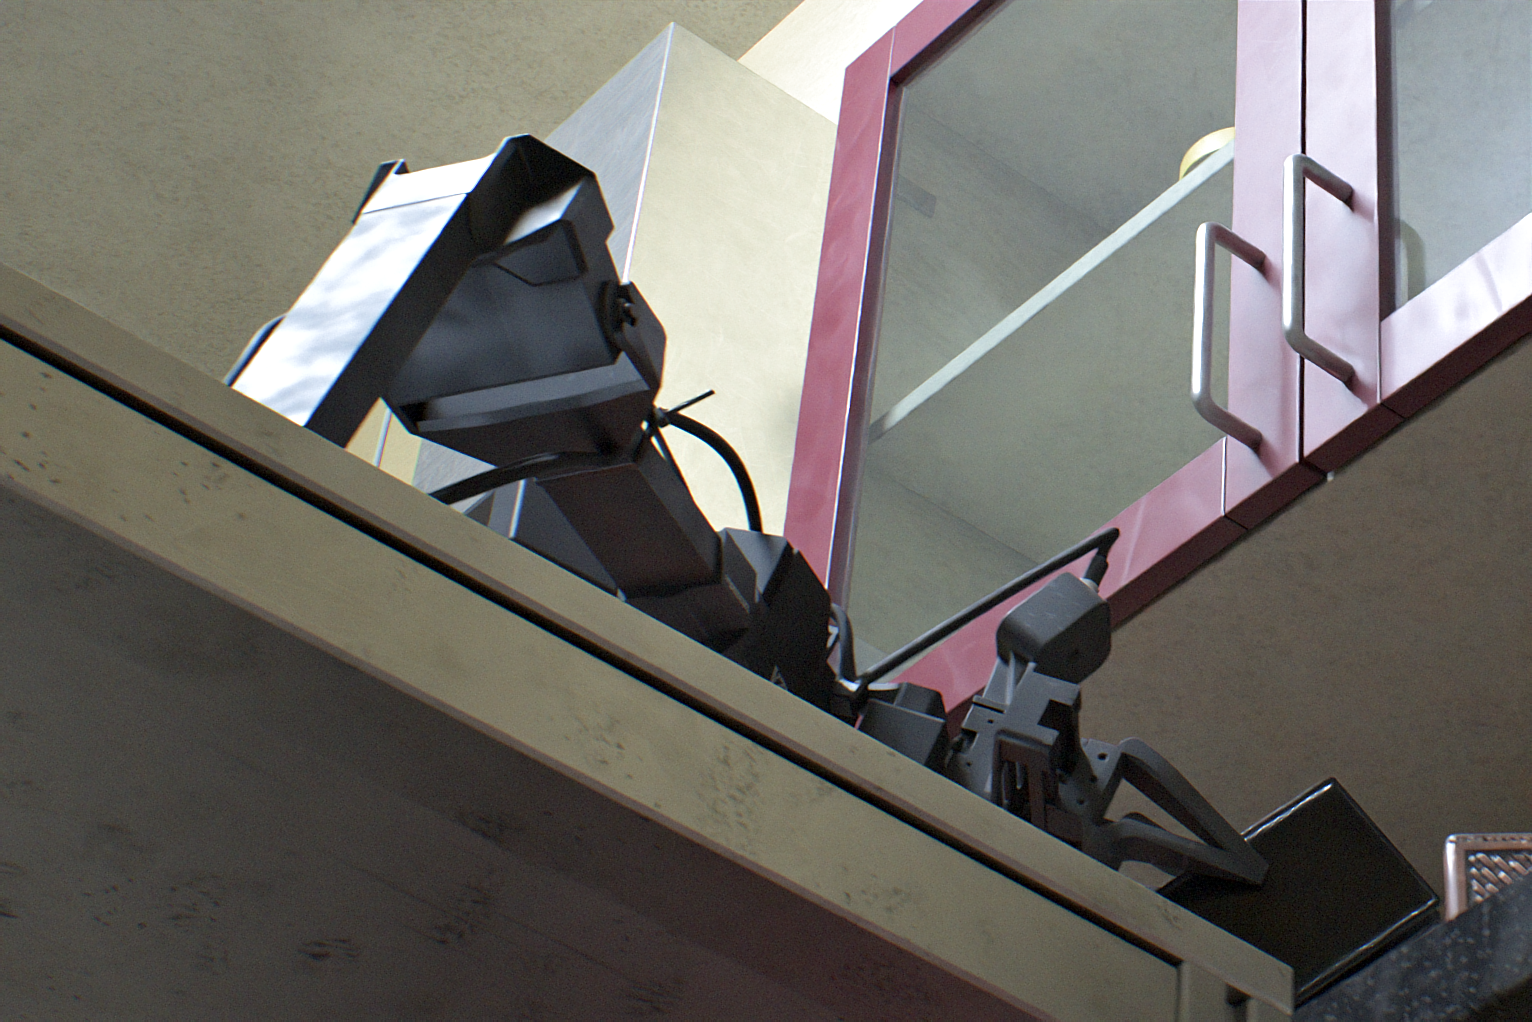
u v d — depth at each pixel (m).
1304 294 1.937
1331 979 1.552
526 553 0.891
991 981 0.932
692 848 0.888
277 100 3.668
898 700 1.606
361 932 0.977
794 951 0.919
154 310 3.876
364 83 3.653
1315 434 1.853
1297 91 2.045
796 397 2.898
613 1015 1.005
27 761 0.925
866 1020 0.940
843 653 1.603
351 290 1.284
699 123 2.991
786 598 1.571
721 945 0.917
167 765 0.927
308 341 1.250
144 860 0.955
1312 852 1.586
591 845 0.887
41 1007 1.001
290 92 3.661
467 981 0.994
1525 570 1.910
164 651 0.835
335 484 0.859
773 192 3.012
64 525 0.805
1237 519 1.883
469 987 0.996
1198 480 1.916
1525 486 1.864
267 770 0.928
